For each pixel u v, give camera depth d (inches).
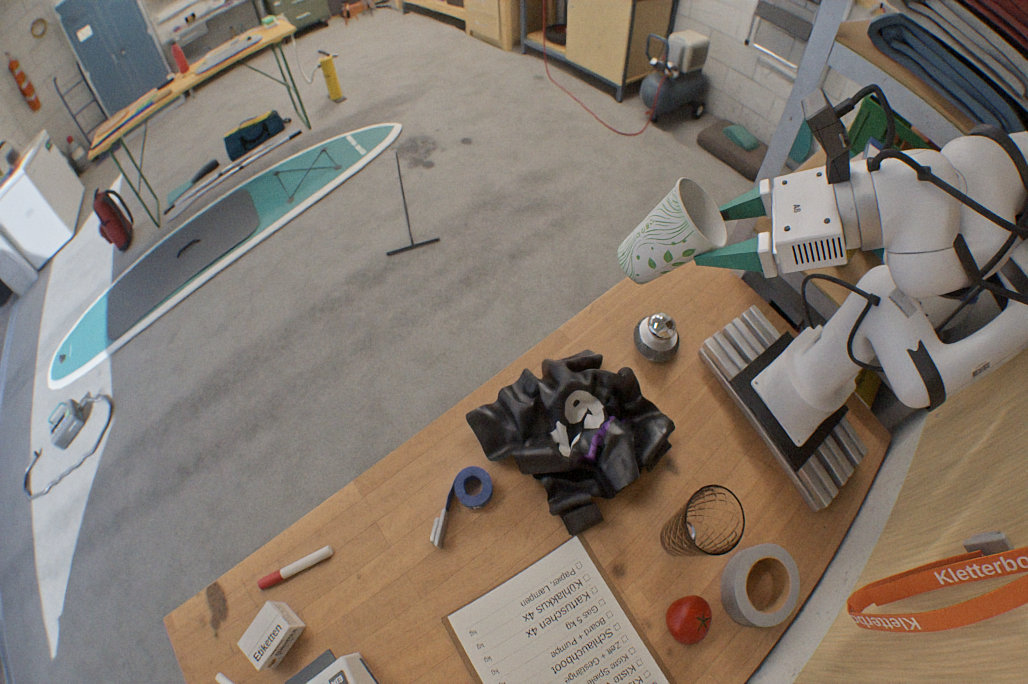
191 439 60.28
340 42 146.10
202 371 67.09
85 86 106.60
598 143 95.01
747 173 87.45
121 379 66.87
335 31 156.12
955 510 10.81
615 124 99.69
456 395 63.35
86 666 37.91
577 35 100.99
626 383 23.81
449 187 87.81
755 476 22.66
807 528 20.66
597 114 102.33
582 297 71.60
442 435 25.00
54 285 85.68
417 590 20.54
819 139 9.90
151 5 107.38
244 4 137.96
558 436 24.02
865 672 9.53
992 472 9.56
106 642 41.02
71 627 40.81
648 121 93.00
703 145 93.49
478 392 26.34
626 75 98.90
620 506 22.46
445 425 25.32
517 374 26.87
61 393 65.53
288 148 102.60
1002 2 6.89
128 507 53.53
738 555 19.78
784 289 32.65
